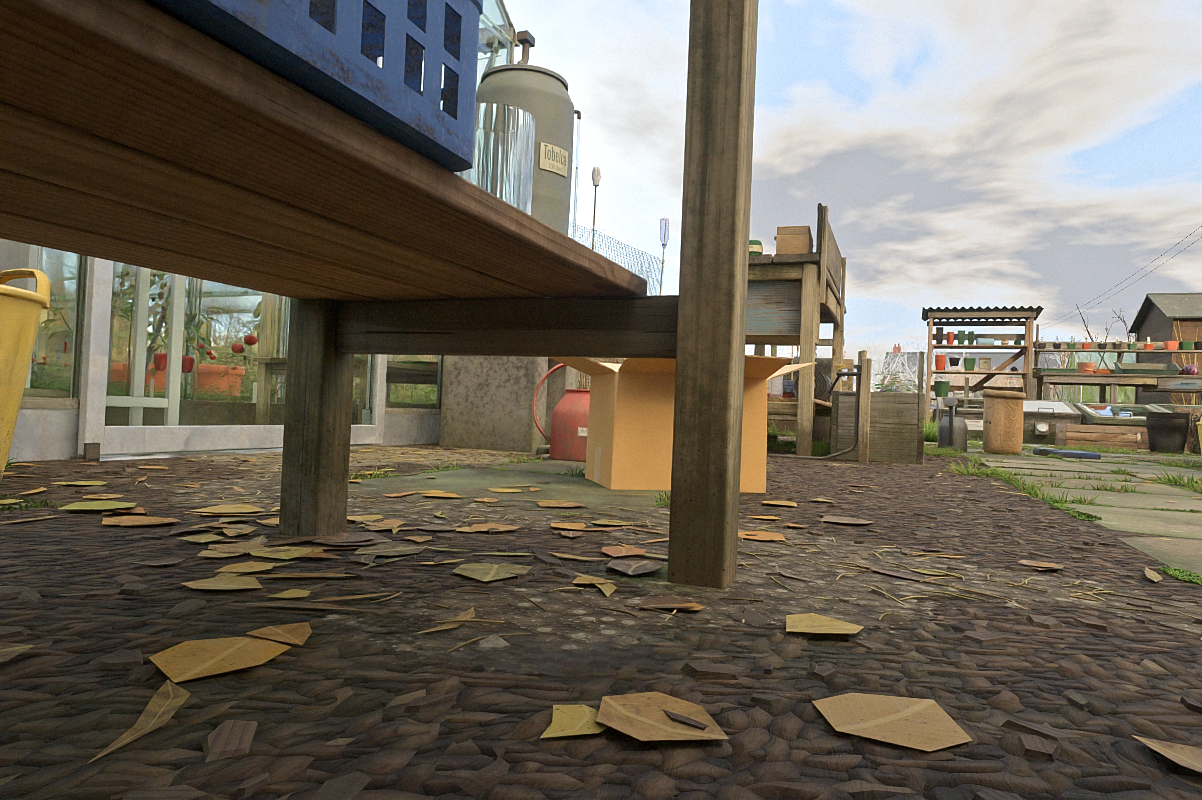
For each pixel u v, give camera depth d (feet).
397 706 1.279
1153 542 3.527
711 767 1.105
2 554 2.299
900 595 2.250
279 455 6.554
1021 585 2.438
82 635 1.577
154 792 0.949
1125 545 3.438
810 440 9.968
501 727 1.212
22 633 1.560
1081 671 1.616
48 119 1.080
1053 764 1.163
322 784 1.010
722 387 2.254
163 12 0.867
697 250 2.297
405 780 1.030
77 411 5.415
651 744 1.173
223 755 1.075
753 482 5.107
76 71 0.892
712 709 1.323
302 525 2.826
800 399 10.017
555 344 2.528
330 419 2.863
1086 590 2.428
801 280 10.269
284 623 1.720
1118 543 3.491
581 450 7.313
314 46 1.015
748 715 1.303
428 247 1.819
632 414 4.925
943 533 3.526
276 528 2.952
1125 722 1.343
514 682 1.412
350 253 1.934
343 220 1.580
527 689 1.380
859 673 1.544
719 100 2.287
